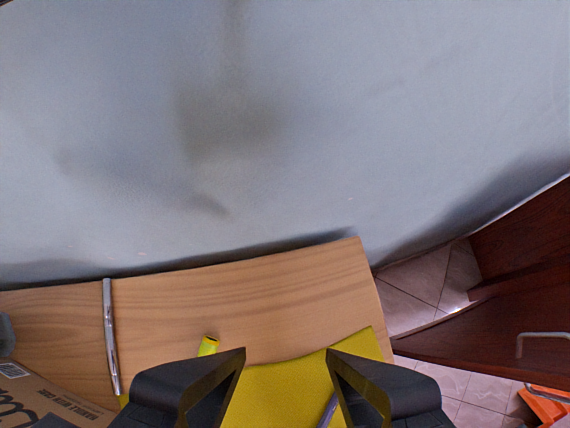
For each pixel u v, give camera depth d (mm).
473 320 529
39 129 54
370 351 194
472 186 251
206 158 108
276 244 261
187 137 92
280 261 235
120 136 77
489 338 328
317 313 213
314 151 124
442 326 629
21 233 105
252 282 225
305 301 218
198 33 52
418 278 961
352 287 225
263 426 157
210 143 100
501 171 226
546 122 125
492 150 162
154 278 219
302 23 56
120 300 204
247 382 178
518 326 306
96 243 156
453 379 722
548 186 576
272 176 137
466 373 728
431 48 66
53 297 191
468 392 680
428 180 195
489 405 630
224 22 51
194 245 210
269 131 102
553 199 512
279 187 151
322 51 67
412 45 65
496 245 845
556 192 495
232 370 94
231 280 225
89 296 200
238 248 245
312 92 86
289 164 130
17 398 93
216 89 74
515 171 244
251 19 52
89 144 73
